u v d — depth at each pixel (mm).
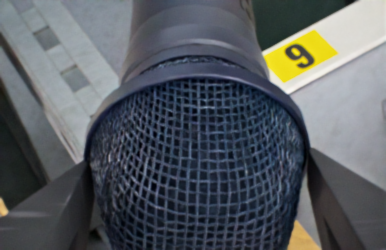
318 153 246
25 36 573
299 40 523
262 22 959
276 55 520
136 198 225
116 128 235
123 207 226
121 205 226
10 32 578
